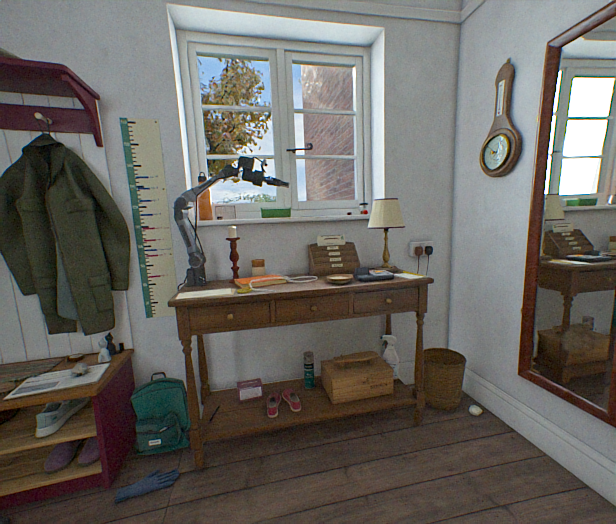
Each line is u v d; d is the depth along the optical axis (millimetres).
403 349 1984
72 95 1382
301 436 1561
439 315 2006
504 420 1612
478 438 1503
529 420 1468
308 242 1745
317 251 1684
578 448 1269
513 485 1245
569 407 1302
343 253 1693
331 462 1385
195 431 1331
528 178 1401
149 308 1611
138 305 1598
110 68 1425
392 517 1125
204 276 1523
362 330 1900
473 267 1775
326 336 1854
